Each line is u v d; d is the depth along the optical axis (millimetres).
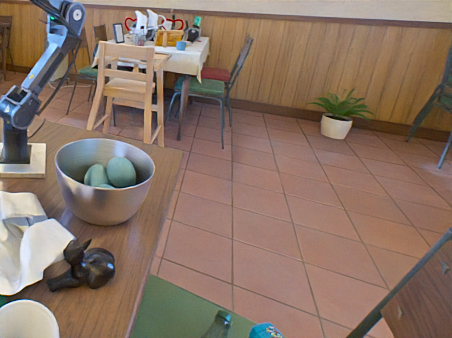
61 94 3843
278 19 3177
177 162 868
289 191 2053
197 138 2779
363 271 1466
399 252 1586
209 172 2249
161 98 2380
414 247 1621
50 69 818
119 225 625
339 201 1968
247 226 1727
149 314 754
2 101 815
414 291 549
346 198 2001
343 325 1222
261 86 3395
